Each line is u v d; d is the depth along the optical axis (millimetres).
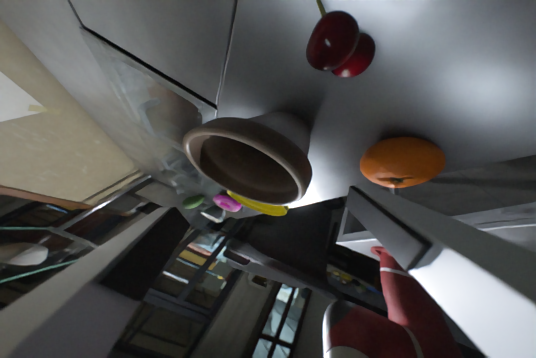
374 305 2047
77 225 3286
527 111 92
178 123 314
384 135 138
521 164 767
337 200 1550
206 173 156
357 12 86
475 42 79
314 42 72
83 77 250
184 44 139
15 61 244
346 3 84
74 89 298
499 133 106
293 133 118
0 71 241
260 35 111
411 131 126
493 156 119
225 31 118
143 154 494
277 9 97
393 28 85
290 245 1113
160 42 146
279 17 100
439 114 110
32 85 277
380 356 321
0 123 282
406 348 332
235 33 116
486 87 90
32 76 269
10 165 341
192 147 122
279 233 1149
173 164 464
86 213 598
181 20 123
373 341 335
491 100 94
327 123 150
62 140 384
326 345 330
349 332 338
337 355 296
